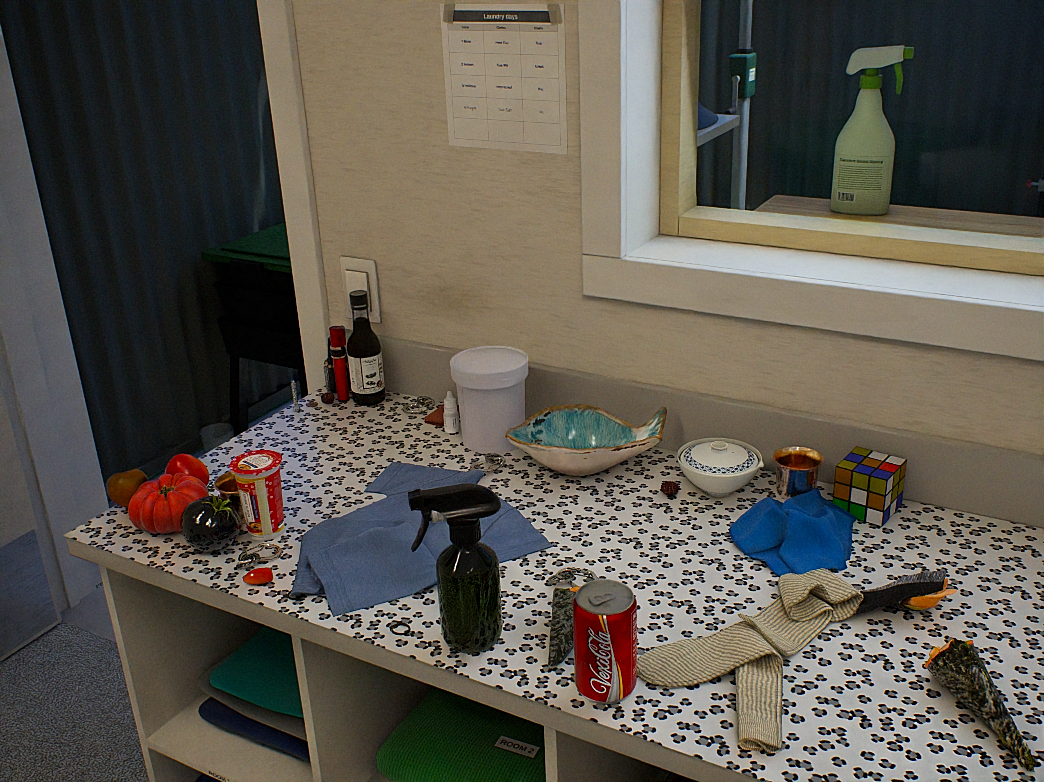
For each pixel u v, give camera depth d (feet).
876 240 5.016
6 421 8.496
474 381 5.311
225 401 12.439
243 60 11.688
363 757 5.138
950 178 17.252
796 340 4.972
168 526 4.820
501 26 5.123
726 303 5.014
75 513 9.427
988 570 4.383
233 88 11.727
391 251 5.980
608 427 5.393
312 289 6.310
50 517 9.157
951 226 5.375
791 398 5.094
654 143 5.317
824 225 5.209
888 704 3.677
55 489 9.200
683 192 5.475
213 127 11.477
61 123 9.867
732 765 3.444
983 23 16.133
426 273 5.914
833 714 3.642
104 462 10.969
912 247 4.945
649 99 5.174
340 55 5.658
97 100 10.245
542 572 4.497
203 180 11.482
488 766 4.785
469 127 5.422
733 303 4.996
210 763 5.354
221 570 4.608
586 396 5.604
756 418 5.153
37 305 8.813
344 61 5.659
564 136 5.174
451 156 5.546
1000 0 15.968
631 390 5.450
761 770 3.419
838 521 4.724
